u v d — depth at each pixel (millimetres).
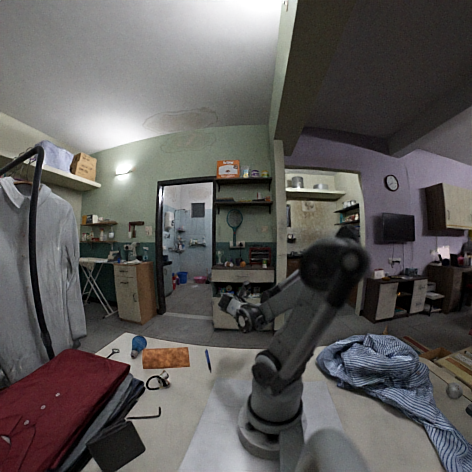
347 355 402
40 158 335
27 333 331
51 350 355
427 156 2029
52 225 466
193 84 1452
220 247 2362
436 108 1061
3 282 277
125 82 1227
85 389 235
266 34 868
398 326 1672
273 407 207
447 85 789
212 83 1462
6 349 242
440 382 246
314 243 178
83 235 2420
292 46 665
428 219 2046
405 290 1960
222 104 1830
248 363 523
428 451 118
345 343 444
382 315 1849
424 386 238
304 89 1031
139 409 287
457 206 1654
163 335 1857
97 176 2525
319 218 4205
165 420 272
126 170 2467
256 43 965
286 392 216
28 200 358
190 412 308
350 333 1776
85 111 1455
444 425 136
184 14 665
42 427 122
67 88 1021
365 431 208
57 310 458
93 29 588
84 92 1166
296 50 690
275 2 593
